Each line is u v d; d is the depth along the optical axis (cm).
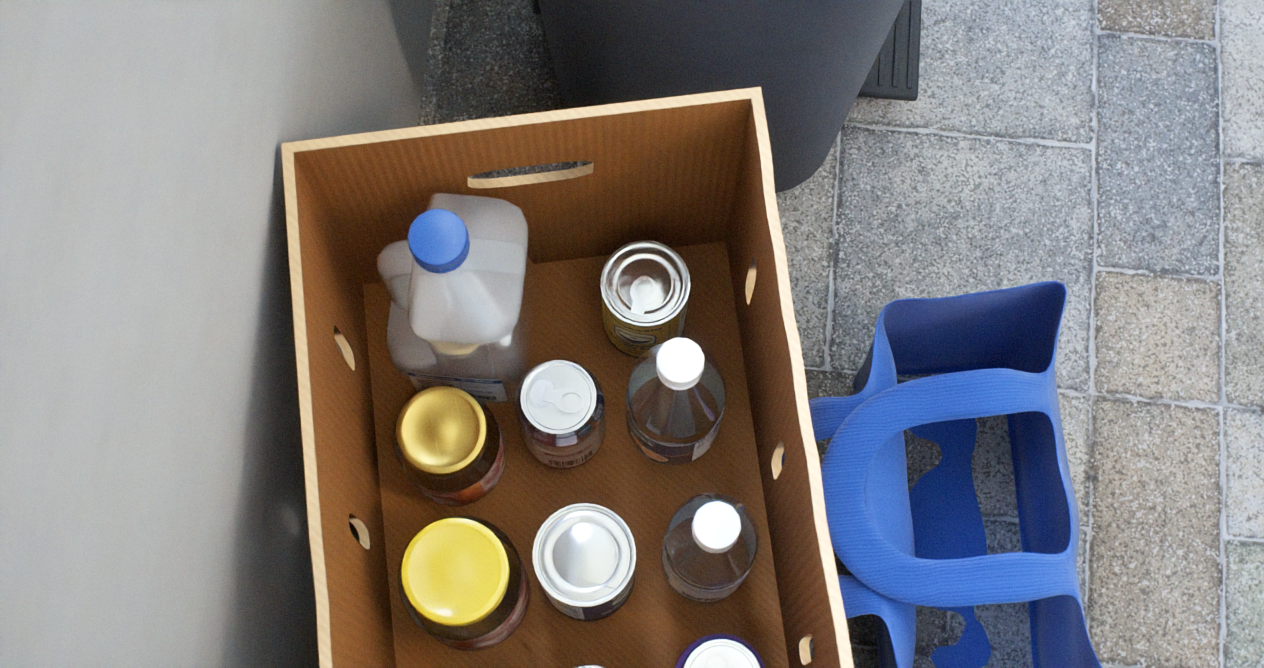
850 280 155.8
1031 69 161.9
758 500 128.0
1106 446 151.4
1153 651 146.2
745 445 129.2
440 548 112.0
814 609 105.1
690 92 132.4
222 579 101.4
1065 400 152.6
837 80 129.3
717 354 131.2
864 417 125.7
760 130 105.1
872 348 138.2
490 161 110.6
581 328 131.8
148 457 84.3
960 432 151.6
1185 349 154.0
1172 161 159.2
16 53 62.8
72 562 74.2
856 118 160.3
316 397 102.4
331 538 101.5
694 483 128.3
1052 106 160.8
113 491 79.2
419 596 111.1
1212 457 151.1
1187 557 148.6
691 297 132.5
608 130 108.0
